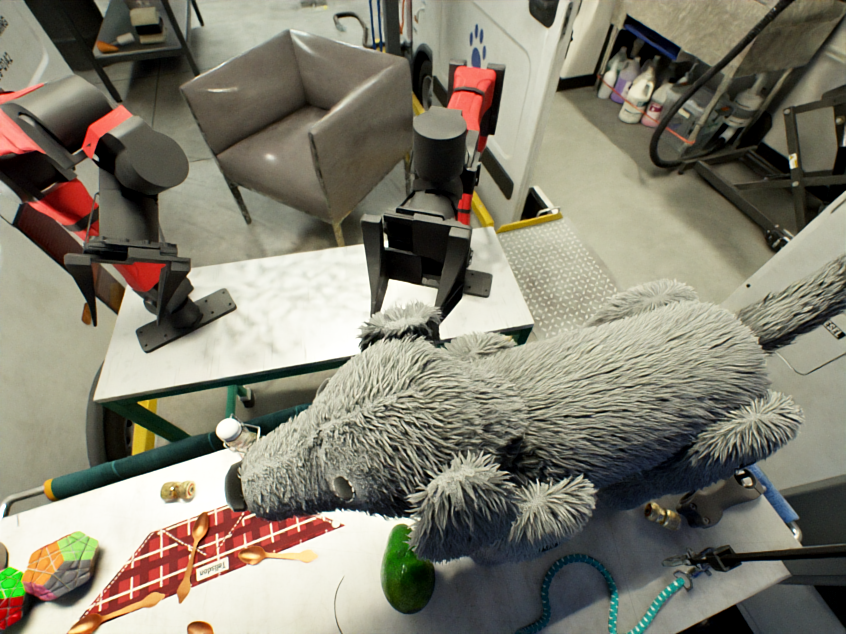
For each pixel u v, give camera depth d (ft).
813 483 2.459
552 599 1.813
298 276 3.030
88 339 4.562
